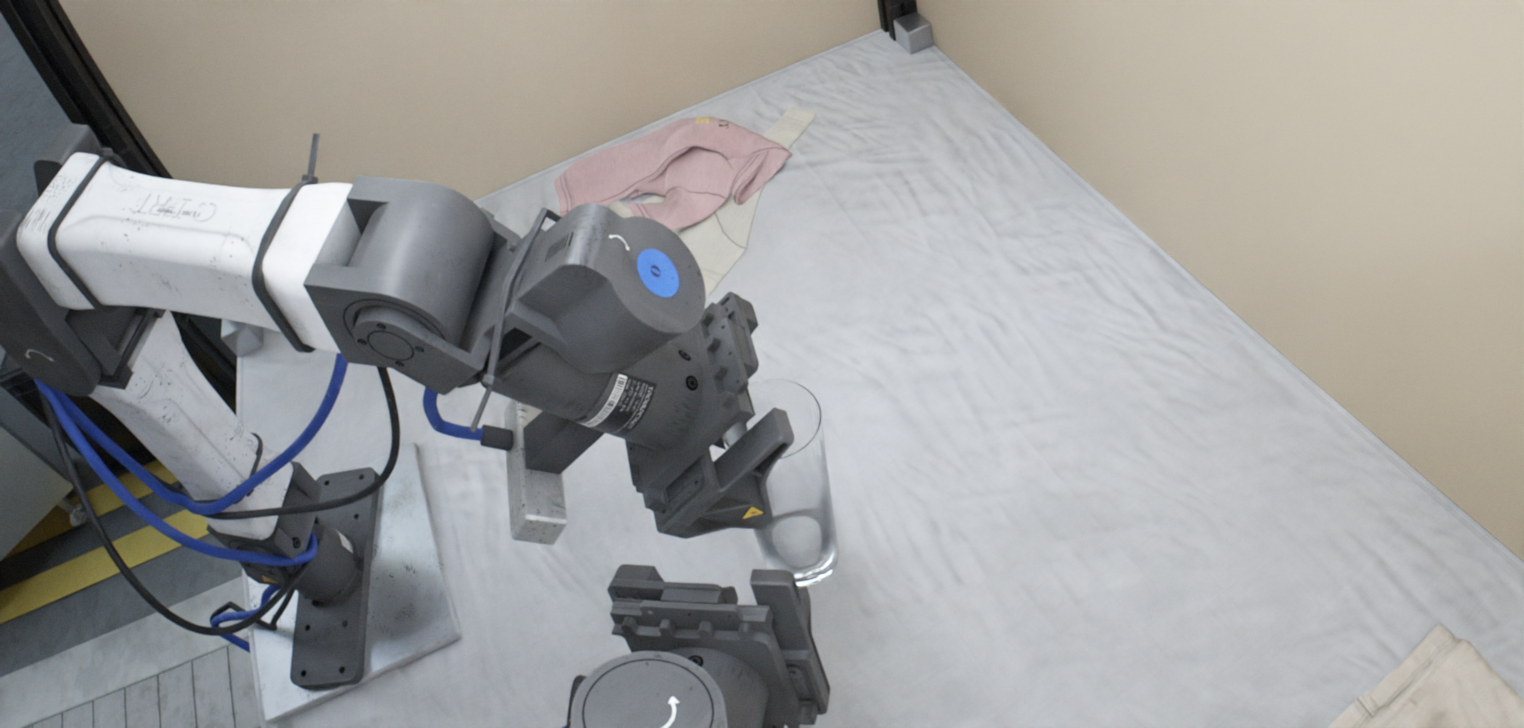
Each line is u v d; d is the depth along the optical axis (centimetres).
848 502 62.4
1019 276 81.4
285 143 67.7
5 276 20.9
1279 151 64.5
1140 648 53.9
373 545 52.8
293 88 66.2
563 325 32.3
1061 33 84.0
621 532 58.5
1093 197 89.9
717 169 88.2
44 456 106.6
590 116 91.7
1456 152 50.6
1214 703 50.5
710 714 24.4
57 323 23.8
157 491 33.2
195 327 132.5
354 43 69.1
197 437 34.2
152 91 55.6
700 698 25.0
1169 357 74.2
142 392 29.8
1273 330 74.1
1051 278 81.3
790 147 94.9
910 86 104.2
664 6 91.4
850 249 83.5
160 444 32.7
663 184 87.6
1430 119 51.4
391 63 72.7
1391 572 57.7
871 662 52.4
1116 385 71.9
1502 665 50.9
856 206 88.2
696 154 90.2
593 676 24.4
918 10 111.1
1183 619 55.6
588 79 89.3
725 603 34.6
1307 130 61.1
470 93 80.3
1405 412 63.3
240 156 64.6
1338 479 64.4
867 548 59.5
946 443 67.1
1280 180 65.7
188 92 58.4
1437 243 54.6
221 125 62.0
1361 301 63.0
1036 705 50.5
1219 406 70.2
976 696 50.9
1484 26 45.7
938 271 81.6
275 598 38.1
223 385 139.4
